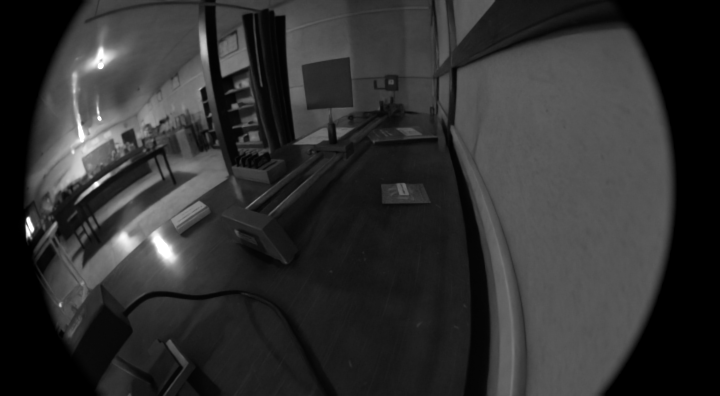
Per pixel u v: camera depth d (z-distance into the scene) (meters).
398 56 2.557
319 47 2.870
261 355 0.154
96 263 0.941
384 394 0.118
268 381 0.128
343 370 0.144
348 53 2.784
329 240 0.318
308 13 2.565
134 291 0.184
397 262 0.266
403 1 2.038
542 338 0.070
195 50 3.432
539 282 0.105
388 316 0.196
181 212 0.390
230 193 0.490
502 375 0.080
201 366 0.123
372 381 0.132
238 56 3.433
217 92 2.174
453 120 0.723
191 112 4.998
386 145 0.720
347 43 2.696
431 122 1.064
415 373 0.133
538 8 0.059
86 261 0.874
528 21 0.083
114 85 2.119
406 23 2.229
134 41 1.289
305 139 0.884
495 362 0.116
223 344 0.157
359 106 3.207
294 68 3.220
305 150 0.745
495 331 0.149
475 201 0.366
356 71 2.907
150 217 1.908
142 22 1.013
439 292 0.213
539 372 0.051
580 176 0.074
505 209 0.213
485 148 0.322
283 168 0.558
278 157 0.707
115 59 1.255
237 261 0.280
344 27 2.557
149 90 4.692
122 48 1.167
